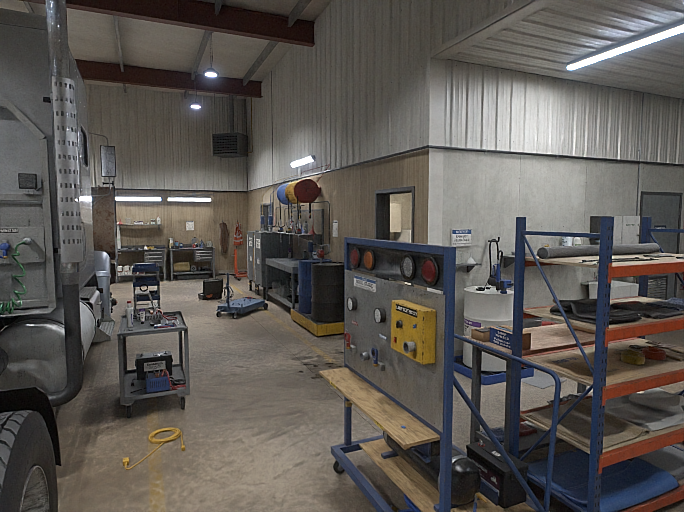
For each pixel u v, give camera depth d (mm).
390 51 5894
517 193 5748
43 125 3329
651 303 2995
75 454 3415
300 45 9123
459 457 2508
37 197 3265
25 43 3248
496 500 2519
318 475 3133
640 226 6753
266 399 4441
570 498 2651
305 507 2788
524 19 4131
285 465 3260
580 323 2532
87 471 3186
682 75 5793
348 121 7169
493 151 5464
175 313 4788
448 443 2120
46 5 3178
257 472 3171
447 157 5274
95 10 6992
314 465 3259
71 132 3271
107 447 3518
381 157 6069
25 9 7859
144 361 4441
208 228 13725
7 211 3236
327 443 3575
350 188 7143
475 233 5525
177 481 3064
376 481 3061
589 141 6226
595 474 2413
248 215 14066
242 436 3692
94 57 10171
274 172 11201
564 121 5982
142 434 3728
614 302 3151
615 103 6377
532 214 5878
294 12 7814
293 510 2759
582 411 2976
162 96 12932
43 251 3299
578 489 2747
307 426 3866
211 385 4812
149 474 3147
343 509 2768
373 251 2743
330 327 6766
